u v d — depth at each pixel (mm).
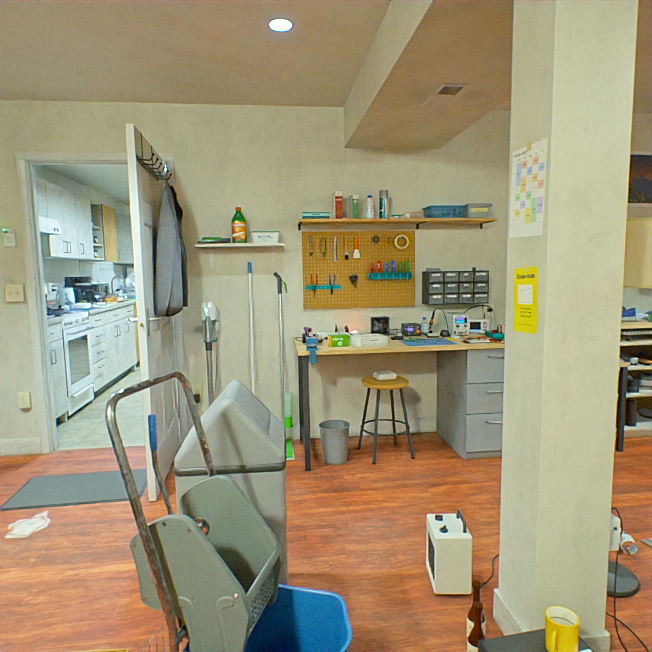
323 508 2630
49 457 3425
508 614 1667
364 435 3769
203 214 3457
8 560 2200
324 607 1322
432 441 3615
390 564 2123
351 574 2058
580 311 1423
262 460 1654
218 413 1624
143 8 2136
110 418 1052
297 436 3709
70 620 1813
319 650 1336
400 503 2672
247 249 3520
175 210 3105
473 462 3214
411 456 3294
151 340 2751
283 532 1695
